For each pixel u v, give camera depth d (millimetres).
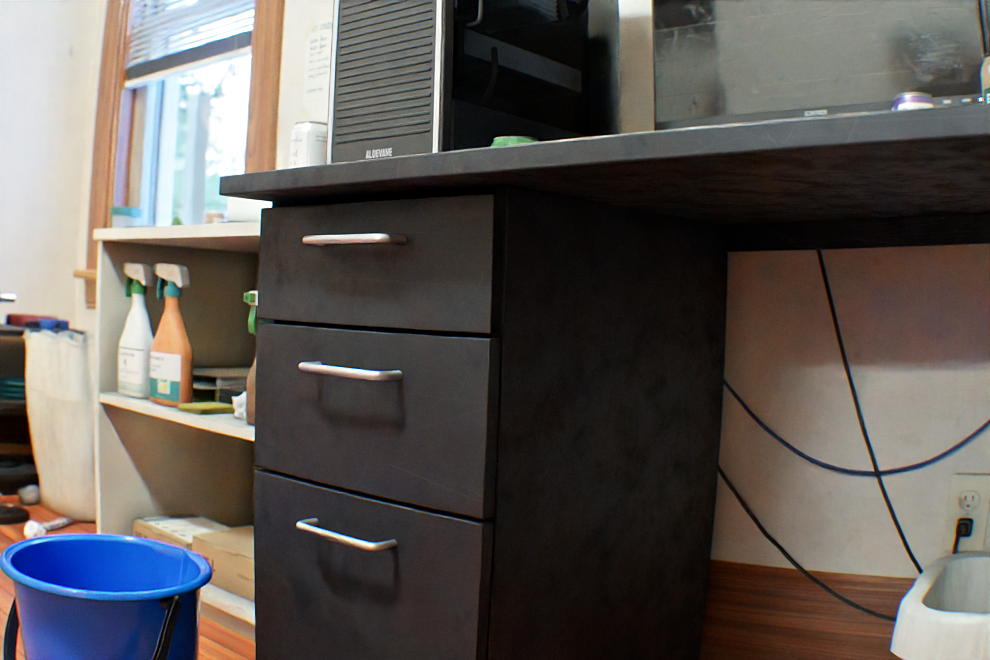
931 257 1242
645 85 1615
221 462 2091
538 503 1006
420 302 1022
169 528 1814
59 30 2899
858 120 658
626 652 1153
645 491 1185
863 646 1205
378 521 1034
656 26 1443
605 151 814
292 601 1121
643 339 1184
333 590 1073
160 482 1964
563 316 1050
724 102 1353
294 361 1152
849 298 1330
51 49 2877
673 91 1414
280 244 1188
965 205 1014
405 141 1212
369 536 1041
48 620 943
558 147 848
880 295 1295
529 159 868
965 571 807
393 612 1006
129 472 1908
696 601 1311
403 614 995
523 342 993
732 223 1355
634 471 1163
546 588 1015
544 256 1027
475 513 944
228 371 2011
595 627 1093
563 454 1043
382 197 1147
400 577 1004
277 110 2282
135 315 1857
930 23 1133
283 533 1141
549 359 1027
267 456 1173
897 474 1237
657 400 1210
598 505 1098
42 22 2851
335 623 1066
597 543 1096
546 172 880
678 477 1256
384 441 1039
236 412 1629
